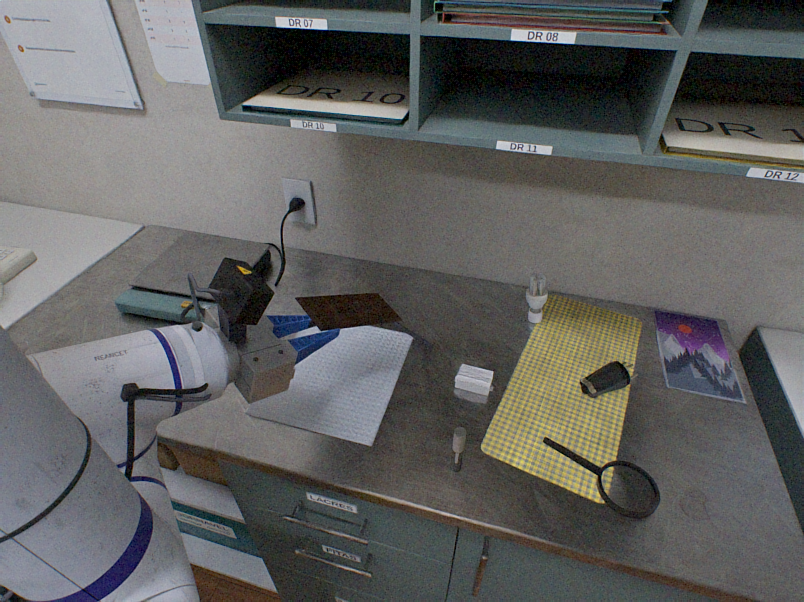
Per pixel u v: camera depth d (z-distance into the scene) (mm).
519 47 815
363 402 859
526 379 898
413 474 749
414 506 711
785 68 731
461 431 698
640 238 984
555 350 957
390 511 789
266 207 1210
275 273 1164
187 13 953
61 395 415
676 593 698
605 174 923
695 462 765
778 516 696
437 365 929
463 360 939
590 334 993
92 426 435
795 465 814
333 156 1065
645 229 969
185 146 1162
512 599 875
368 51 888
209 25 604
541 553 735
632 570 649
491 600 905
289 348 593
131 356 464
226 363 532
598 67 800
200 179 1213
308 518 903
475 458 771
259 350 559
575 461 759
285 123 649
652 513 700
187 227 1334
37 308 1063
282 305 1070
